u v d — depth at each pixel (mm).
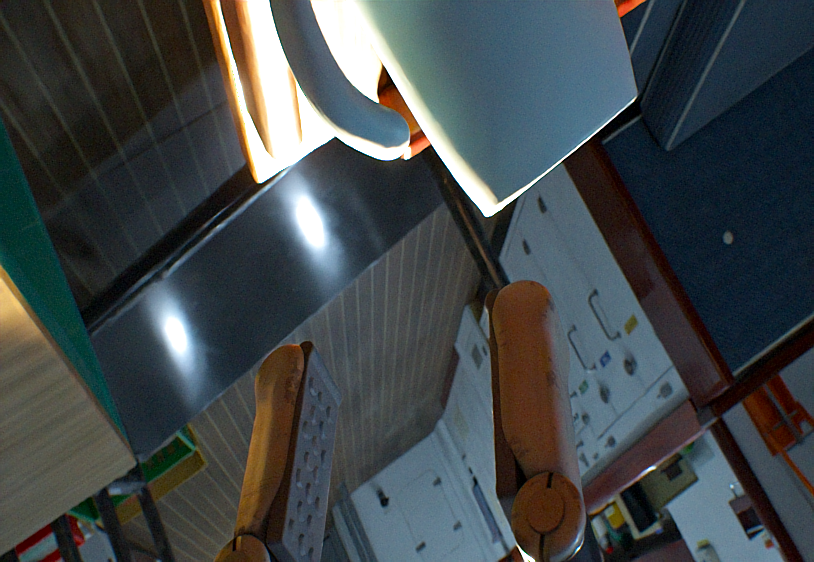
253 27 298
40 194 1722
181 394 2028
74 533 2682
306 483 167
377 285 3311
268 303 1926
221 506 4453
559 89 247
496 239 3724
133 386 1833
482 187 265
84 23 1456
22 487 630
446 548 6474
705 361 1666
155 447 2194
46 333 506
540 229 3077
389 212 1947
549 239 3036
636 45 1545
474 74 248
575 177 1870
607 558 7208
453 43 248
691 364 1721
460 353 4812
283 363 176
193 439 2934
